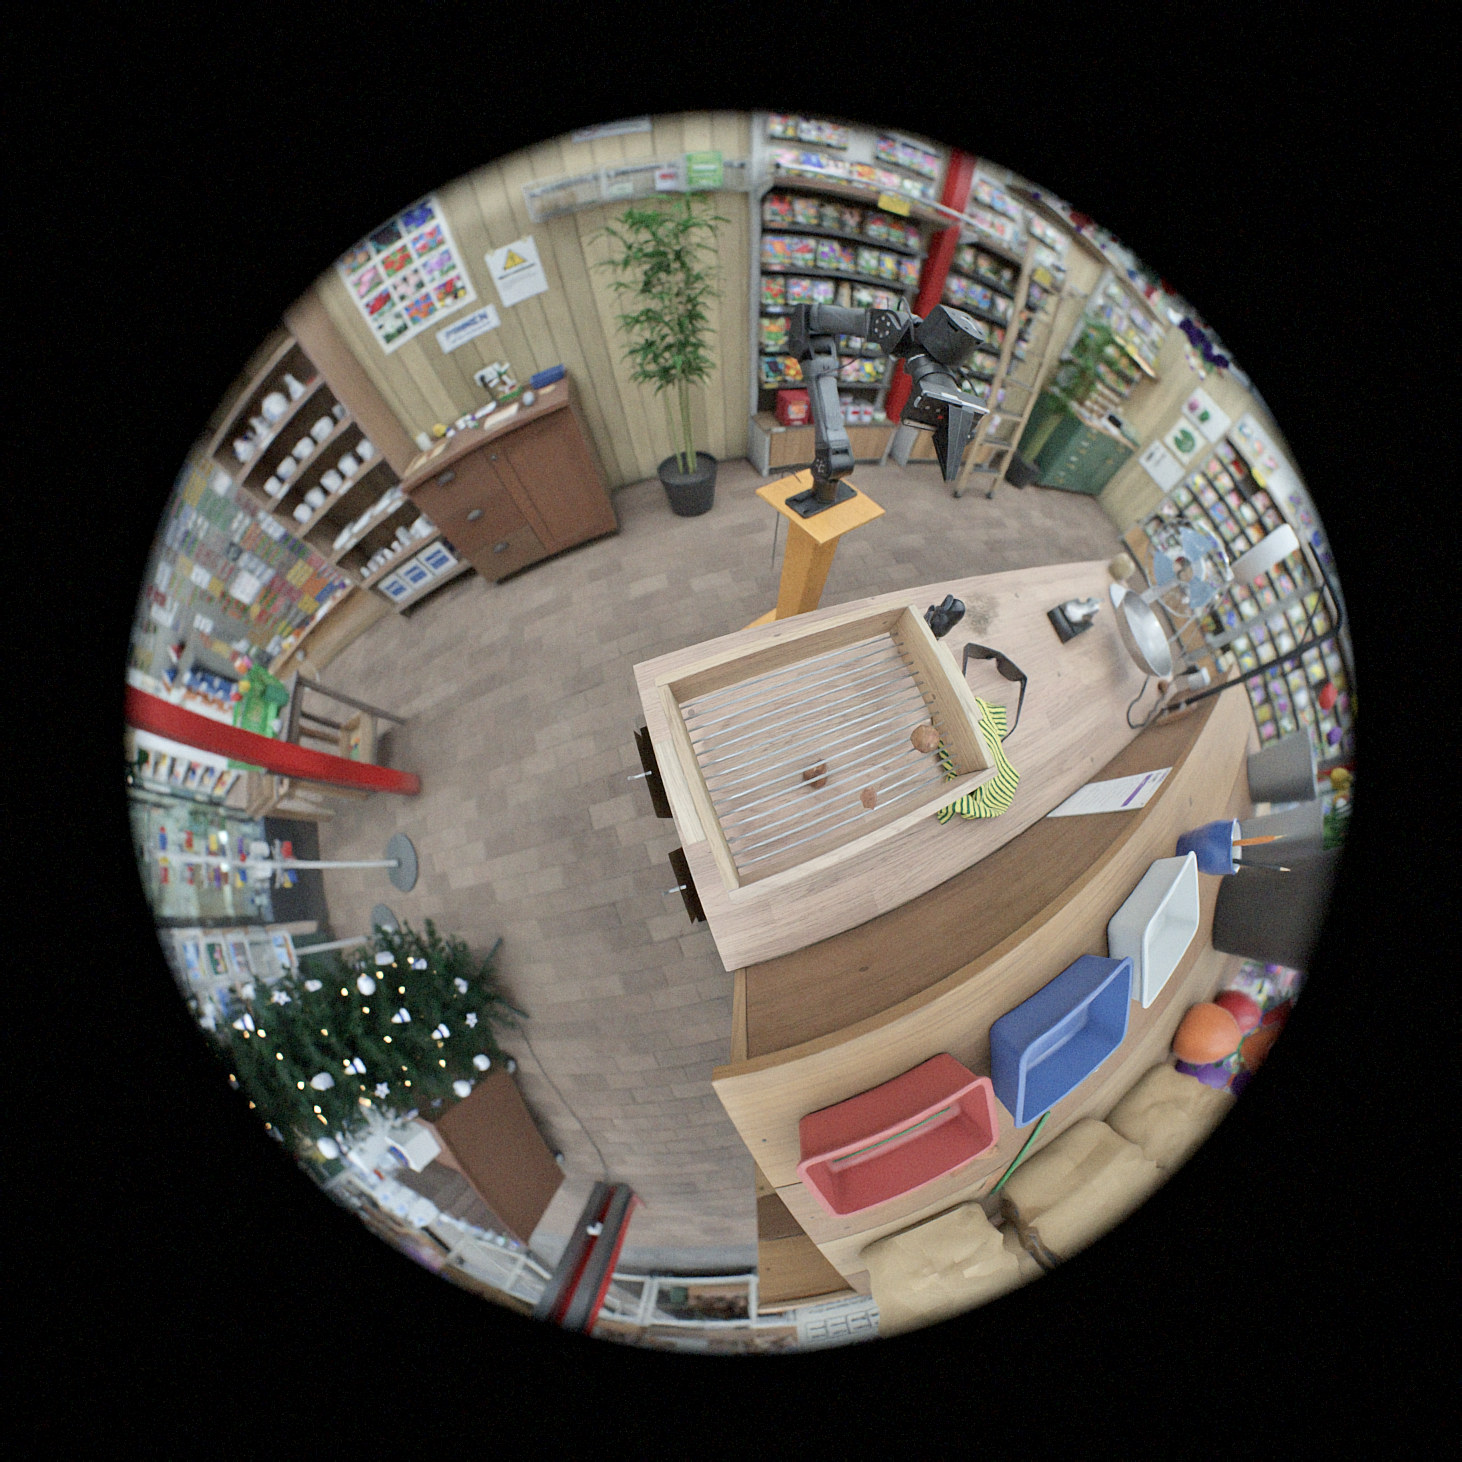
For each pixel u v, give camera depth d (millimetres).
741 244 555
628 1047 1091
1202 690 379
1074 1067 127
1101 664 546
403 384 582
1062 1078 125
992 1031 178
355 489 843
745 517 1750
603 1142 906
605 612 1599
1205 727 248
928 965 265
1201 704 333
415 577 1450
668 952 1216
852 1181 127
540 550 1549
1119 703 521
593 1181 788
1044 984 191
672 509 1779
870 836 339
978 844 462
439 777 1394
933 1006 197
